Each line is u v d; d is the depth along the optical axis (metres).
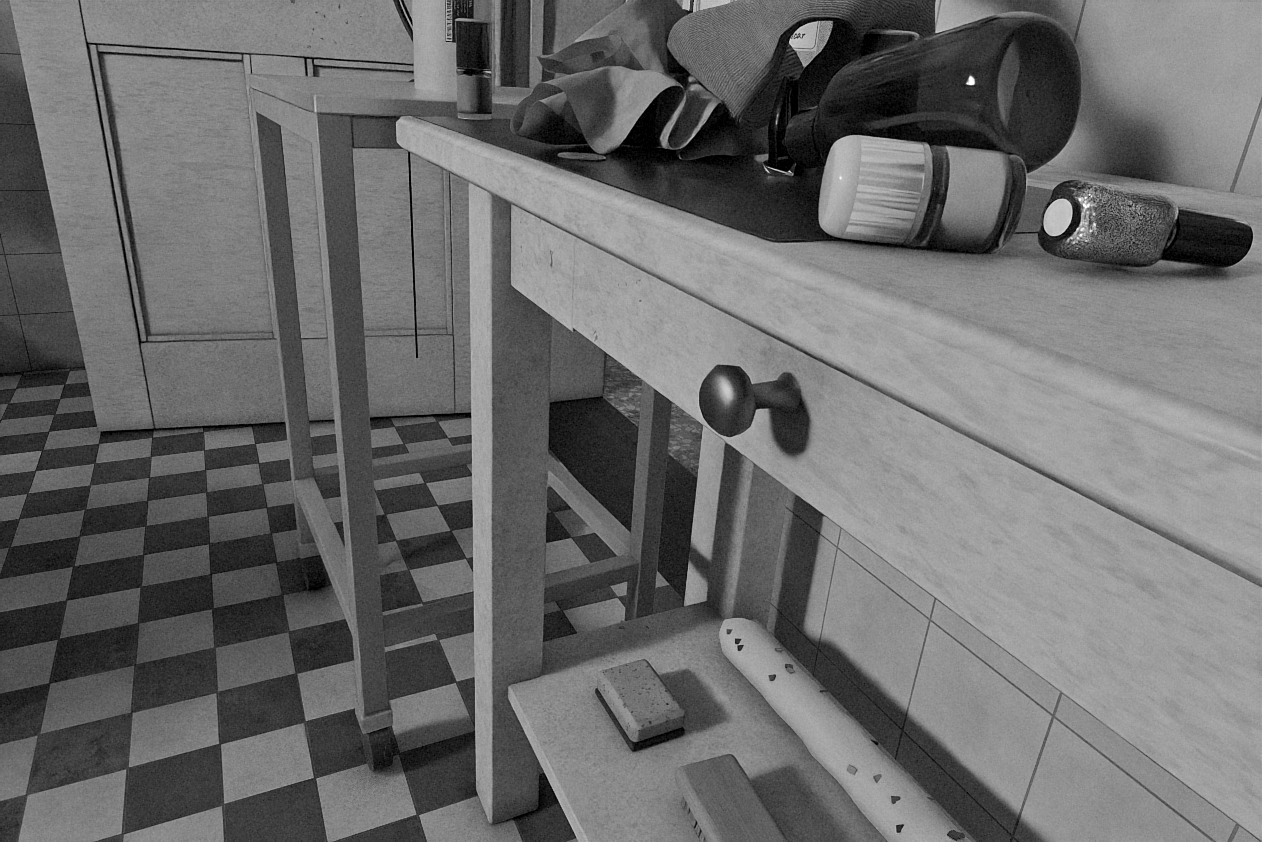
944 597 0.299
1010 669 0.777
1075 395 0.171
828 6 0.436
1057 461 0.176
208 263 1.737
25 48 1.499
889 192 0.264
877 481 0.323
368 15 1.630
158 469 1.674
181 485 1.620
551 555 1.475
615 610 1.338
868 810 0.726
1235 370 0.175
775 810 0.748
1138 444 0.160
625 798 0.750
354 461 0.844
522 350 0.735
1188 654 0.223
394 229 1.815
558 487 1.307
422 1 0.900
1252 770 0.212
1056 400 0.174
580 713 0.844
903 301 0.217
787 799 0.760
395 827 0.938
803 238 0.282
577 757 0.790
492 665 0.857
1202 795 0.224
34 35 1.495
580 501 1.243
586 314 0.561
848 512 0.341
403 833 0.931
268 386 1.858
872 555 0.931
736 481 0.944
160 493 1.587
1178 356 0.182
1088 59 0.639
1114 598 0.240
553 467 1.341
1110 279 0.256
